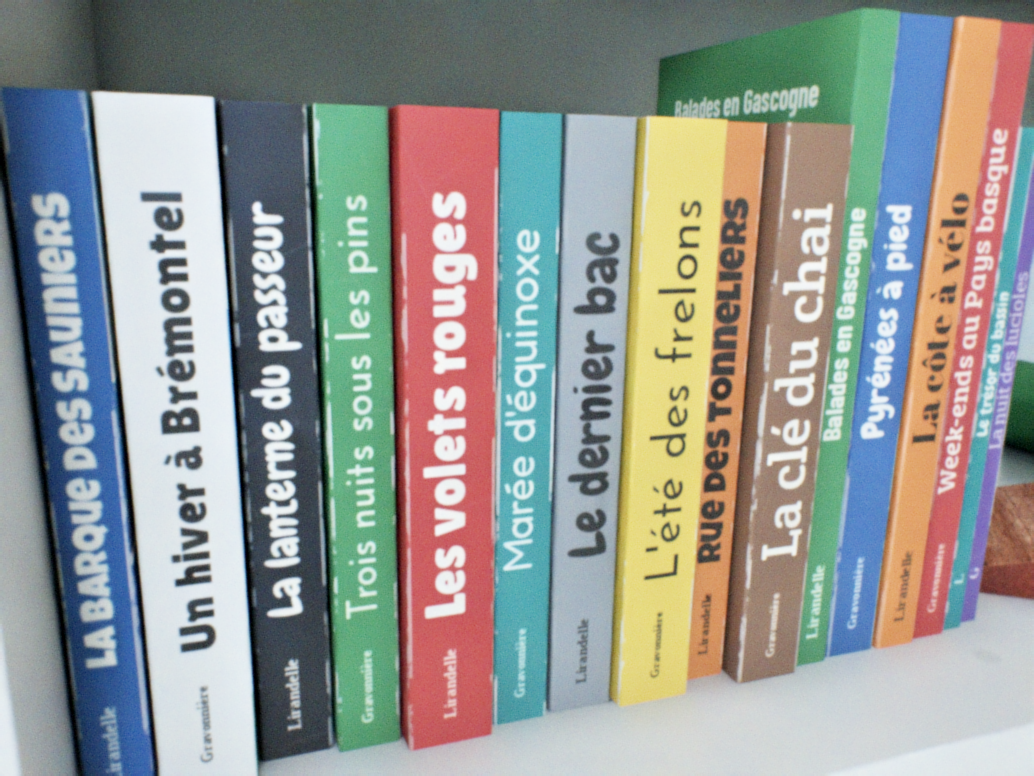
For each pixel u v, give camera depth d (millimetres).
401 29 452
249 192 211
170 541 218
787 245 256
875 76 256
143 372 206
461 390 233
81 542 209
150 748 228
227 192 210
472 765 249
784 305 261
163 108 195
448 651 250
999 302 299
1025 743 274
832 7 533
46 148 187
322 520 237
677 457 262
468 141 217
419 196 217
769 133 255
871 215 268
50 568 209
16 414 184
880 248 274
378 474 237
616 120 234
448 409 233
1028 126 605
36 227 190
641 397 253
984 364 304
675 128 236
